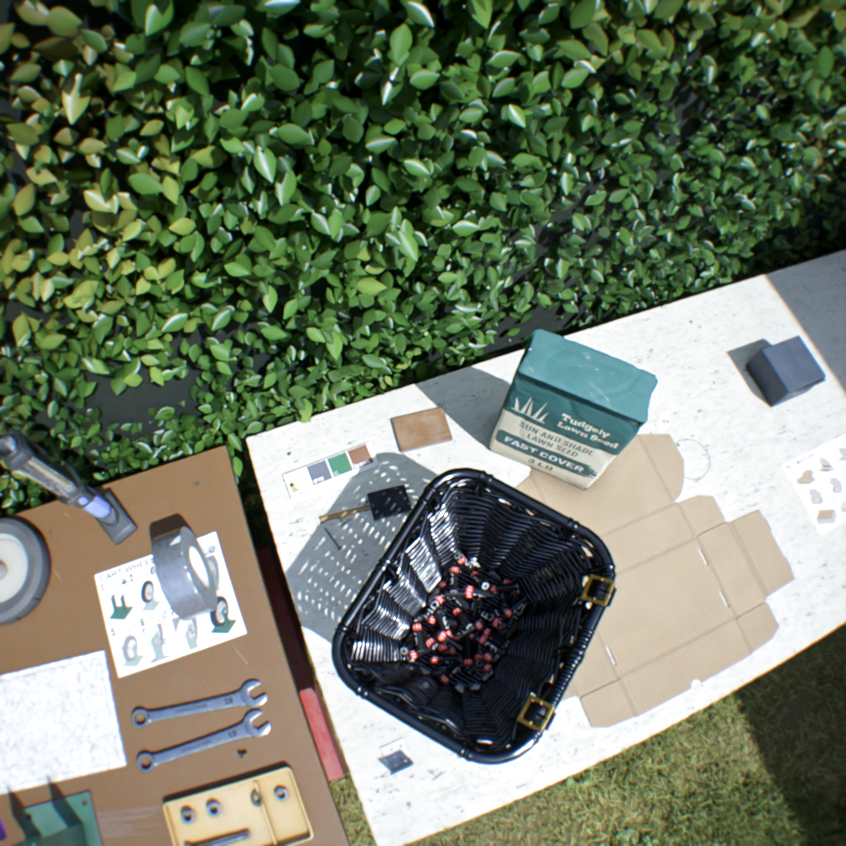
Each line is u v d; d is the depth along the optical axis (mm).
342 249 782
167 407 1045
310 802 833
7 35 417
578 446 928
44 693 878
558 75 585
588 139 742
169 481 1060
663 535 1034
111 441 1083
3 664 897
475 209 828
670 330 1234
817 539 1034
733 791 1446
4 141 510
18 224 590
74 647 920
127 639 932
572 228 1006
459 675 914
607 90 751
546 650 787
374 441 1106
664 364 1196
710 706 1544
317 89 556
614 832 1406
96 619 943
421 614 971
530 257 1021
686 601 981
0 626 926
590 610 774
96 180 598
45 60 461
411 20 499
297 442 1101
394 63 543
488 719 784
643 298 1372
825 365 1210
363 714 897
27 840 743
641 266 1184
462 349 1239
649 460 1098
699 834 1378
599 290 1242
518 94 640
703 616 970
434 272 999
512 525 868
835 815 1404
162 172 614
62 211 613
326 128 624
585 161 850
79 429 985
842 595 985
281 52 505
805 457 1109
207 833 800
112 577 977
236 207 638
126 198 612
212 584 962
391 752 870
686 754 1496
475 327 1150
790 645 947
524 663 832
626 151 820
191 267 744
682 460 1099
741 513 1057
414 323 1115
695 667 931
